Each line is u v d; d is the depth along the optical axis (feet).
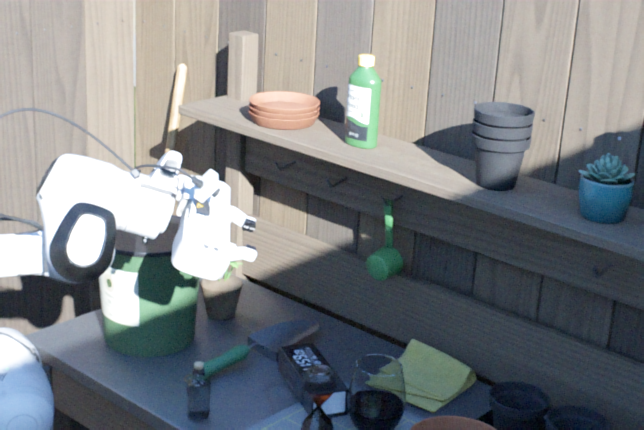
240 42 7.420
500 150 5.853
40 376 5.270
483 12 6.319
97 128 8.479
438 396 6.363
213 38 7.906
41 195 5.014
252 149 7.645
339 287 7.367
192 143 8.321
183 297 6.677
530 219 5.668
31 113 7.988
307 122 6.945
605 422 5.698
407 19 6.697
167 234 6.735
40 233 5.333
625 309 6.119
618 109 5.880
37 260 5.306
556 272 6.178
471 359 6.733
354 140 6.624
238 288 7.198
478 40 6.384
